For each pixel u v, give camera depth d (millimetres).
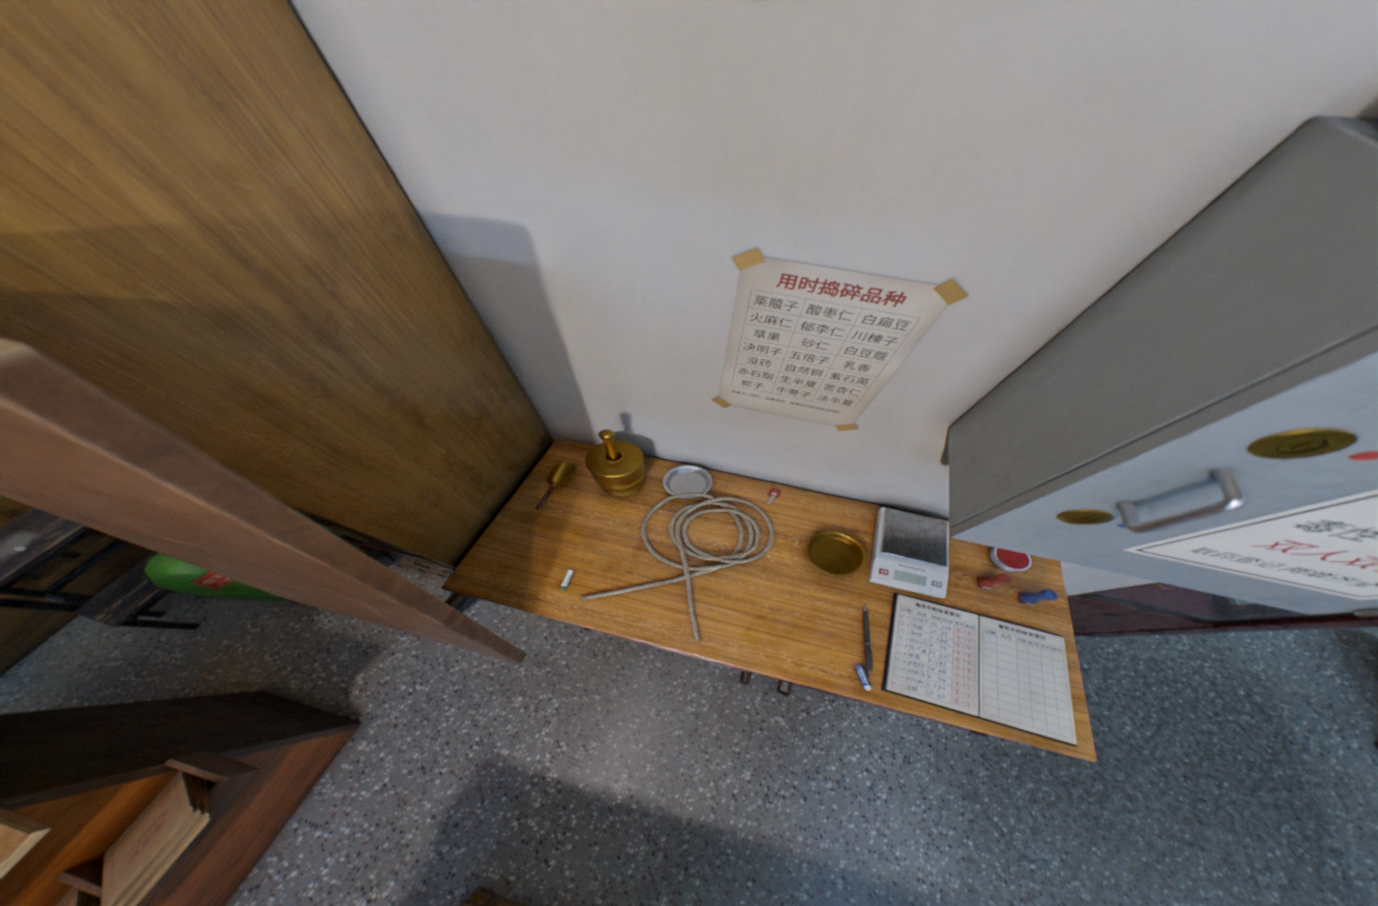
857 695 651
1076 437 342
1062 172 304
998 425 464
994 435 464
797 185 355
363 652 1405
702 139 340
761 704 1349
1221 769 1282
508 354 699
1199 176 288
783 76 293
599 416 823
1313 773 1283
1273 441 241
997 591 762
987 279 389
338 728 1196
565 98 337
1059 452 355
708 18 275
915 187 335
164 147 288
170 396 334
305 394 429
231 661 1375
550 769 1228
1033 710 639
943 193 334
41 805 648
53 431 157
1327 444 236
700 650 683
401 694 1333
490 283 554
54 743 770
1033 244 352
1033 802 1218
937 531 799
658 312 528
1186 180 291
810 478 847
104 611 1244
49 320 268
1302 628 959
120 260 287
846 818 1182
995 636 705
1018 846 1158
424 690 1342
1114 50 246
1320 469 254
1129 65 250
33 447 190
